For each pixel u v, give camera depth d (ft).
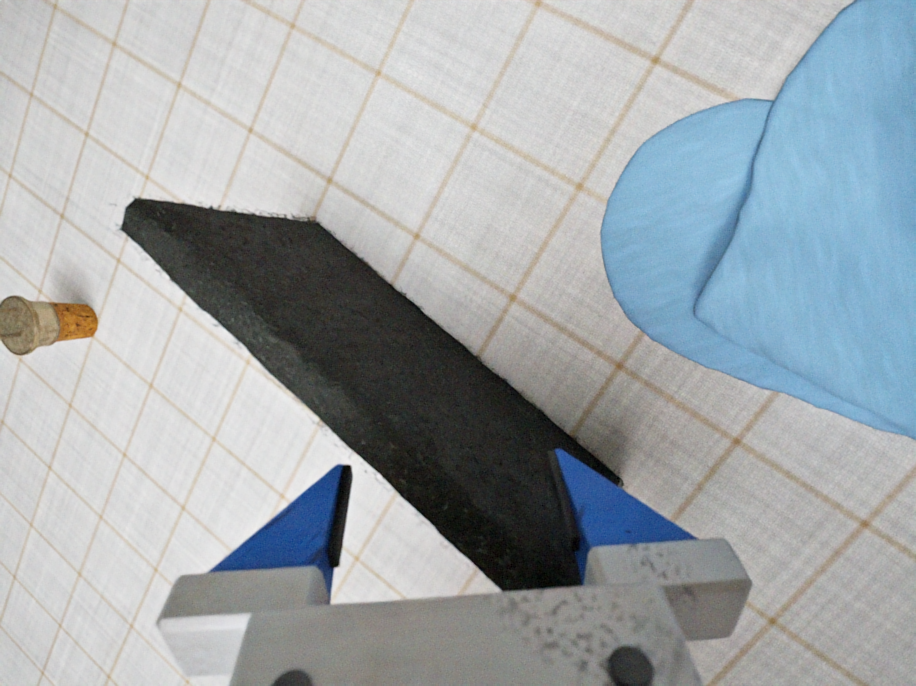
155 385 0.901
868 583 0.575
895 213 0.502
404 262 0.715
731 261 0.536
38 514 1.058
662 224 0.590
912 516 0.553
